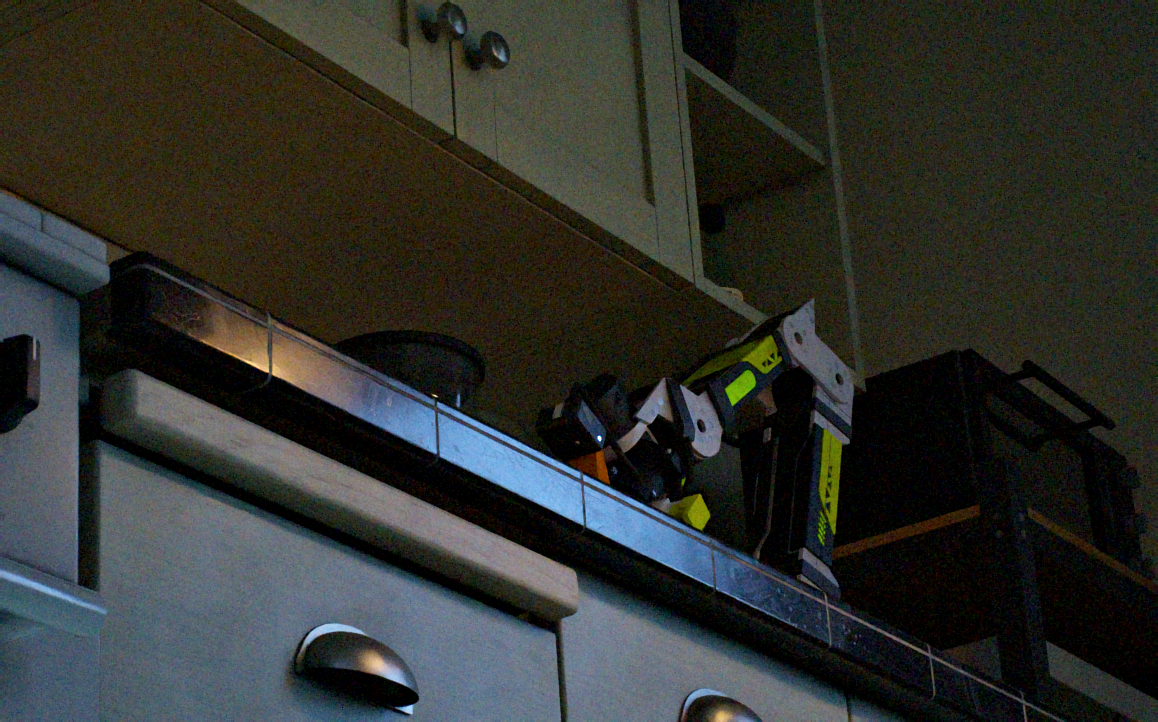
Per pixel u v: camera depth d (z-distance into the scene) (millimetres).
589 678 1881
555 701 1841
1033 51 3814
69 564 1498
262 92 2404
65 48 2325
